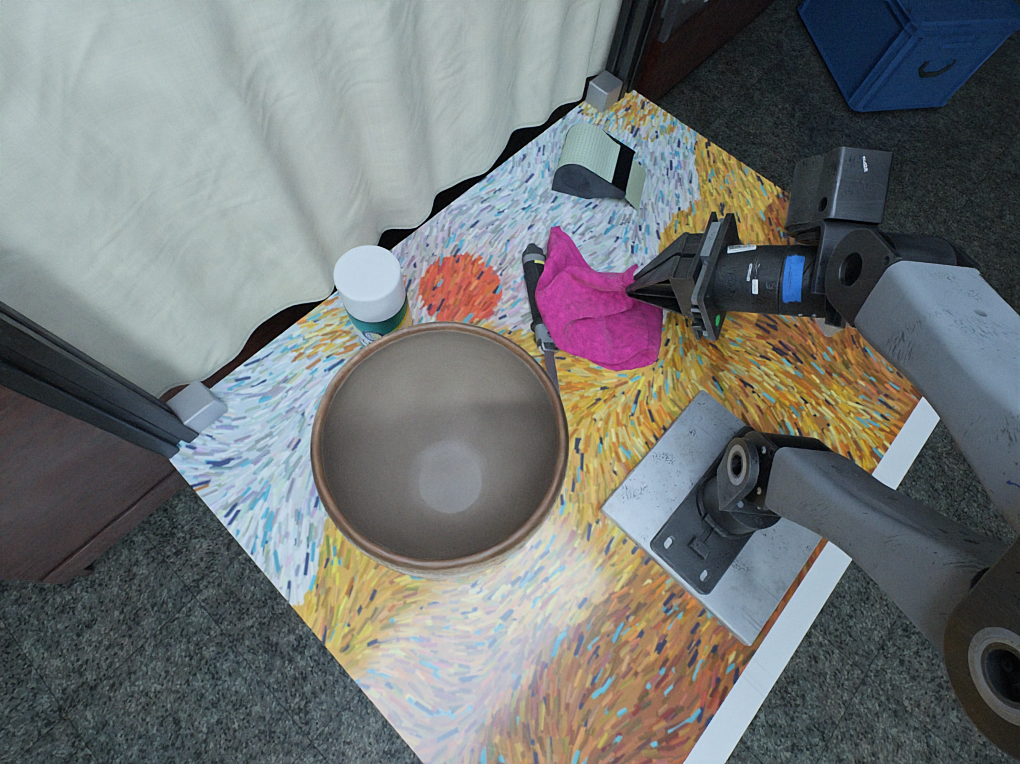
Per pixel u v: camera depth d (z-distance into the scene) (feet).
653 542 1.821
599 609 1.798
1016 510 0.775
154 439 1.774
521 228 2.401
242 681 3.760
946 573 0.886
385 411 1.760
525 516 1.621
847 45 6.330
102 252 1.385
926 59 5.807
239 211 1.642
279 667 3.805
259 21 1.315
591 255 2.364
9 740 3.558
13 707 3.630
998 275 5.521
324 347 2.121
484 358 1.642
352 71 1.633
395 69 1.670
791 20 6.977
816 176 1.413
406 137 1.921
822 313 1.455
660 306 1.831
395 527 1.705
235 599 3.961
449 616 1.766
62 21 1.038
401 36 1.623
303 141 1.664
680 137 2.674
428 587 1.797
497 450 1.898
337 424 1.519
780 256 1.481
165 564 4.029
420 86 1.872
